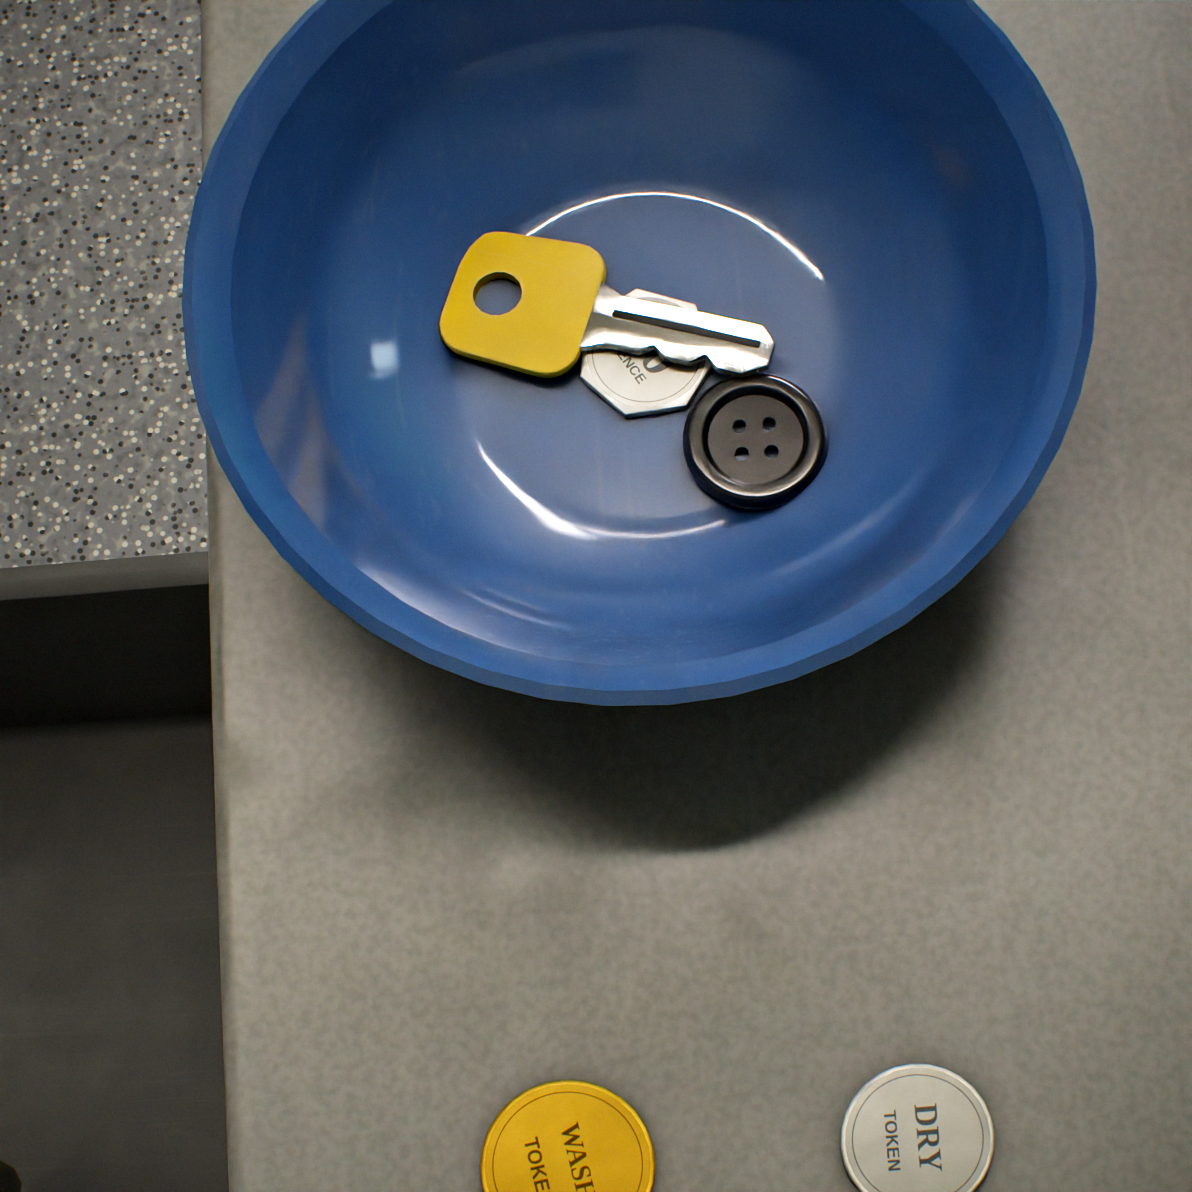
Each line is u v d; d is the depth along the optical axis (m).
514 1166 0.388
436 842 0.404
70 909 1.322
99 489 1.389
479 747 0.408
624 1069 0.393
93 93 1.457
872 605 0.365
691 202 0.421
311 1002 0.398
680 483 0.408
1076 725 0.403
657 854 0.402
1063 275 0.377
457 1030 0.396
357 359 0.406
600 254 0.419
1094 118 0.432
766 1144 0.388
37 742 1.348
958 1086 0.387
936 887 0.398
